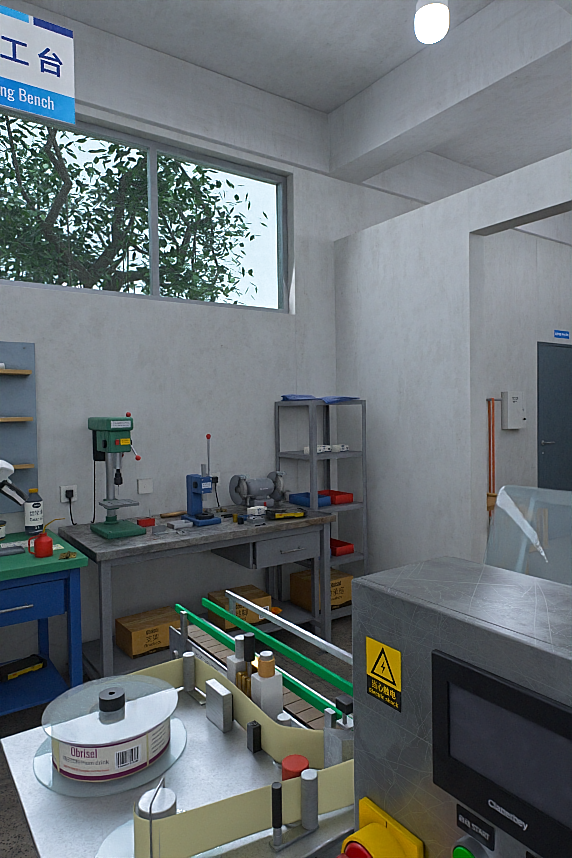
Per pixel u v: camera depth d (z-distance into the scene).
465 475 3.309
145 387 3.386
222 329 3.683
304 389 4.075
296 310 4.026
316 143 4.056
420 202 4.749
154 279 3.495
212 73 3.570
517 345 5.592
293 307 4.036
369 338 3.937
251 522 3.117
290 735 0.933
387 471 3.829
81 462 3.175
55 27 2.031
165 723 0.979
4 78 1.937
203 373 3.608
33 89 1.991
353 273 4.053
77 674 2.452
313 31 3.213
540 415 5.849
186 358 3.538
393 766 0.466
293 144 3.939
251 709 1.019
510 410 5.409
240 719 1.055
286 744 0.935
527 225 5.589
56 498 3.100
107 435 2.864
